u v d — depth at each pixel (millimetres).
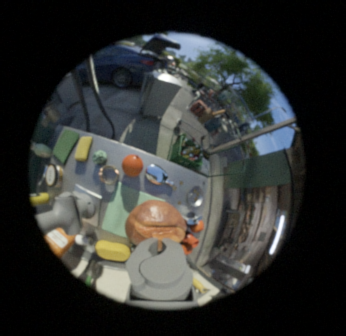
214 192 1821
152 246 84
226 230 1692
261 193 1809
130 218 183
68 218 58
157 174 293
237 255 1293
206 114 921
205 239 1502
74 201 101
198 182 419
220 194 1960
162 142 1372
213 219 1706
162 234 163
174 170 363
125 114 1128
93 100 773
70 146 150
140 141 1198
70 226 54
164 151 1360
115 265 117
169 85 648
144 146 1216
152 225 166
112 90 994
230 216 1881
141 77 885
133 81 960
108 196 227
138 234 152
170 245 81
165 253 60
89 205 165
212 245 1630
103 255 110
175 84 634
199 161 1048
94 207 182
